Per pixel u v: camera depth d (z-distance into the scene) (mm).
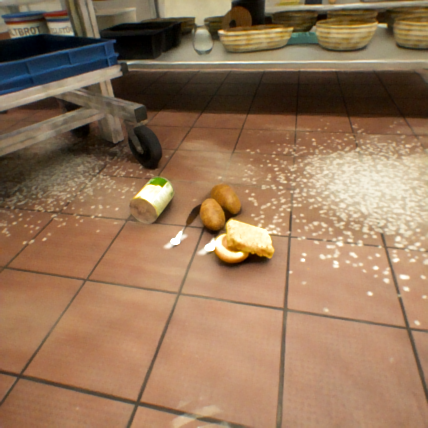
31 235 790
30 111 1553
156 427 441
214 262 682
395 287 606
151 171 1012
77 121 1045
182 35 1739
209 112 1402
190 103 1512
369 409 444
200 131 1243
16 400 480
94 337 556
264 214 804
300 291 609
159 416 452
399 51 1166
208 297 612
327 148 1070
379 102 1384
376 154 1018
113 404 468
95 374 505
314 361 501
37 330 574
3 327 583
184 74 1946
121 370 507
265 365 500
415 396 453
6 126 1408
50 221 834
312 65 1127
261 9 1399
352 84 1607
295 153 1056
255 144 1124
